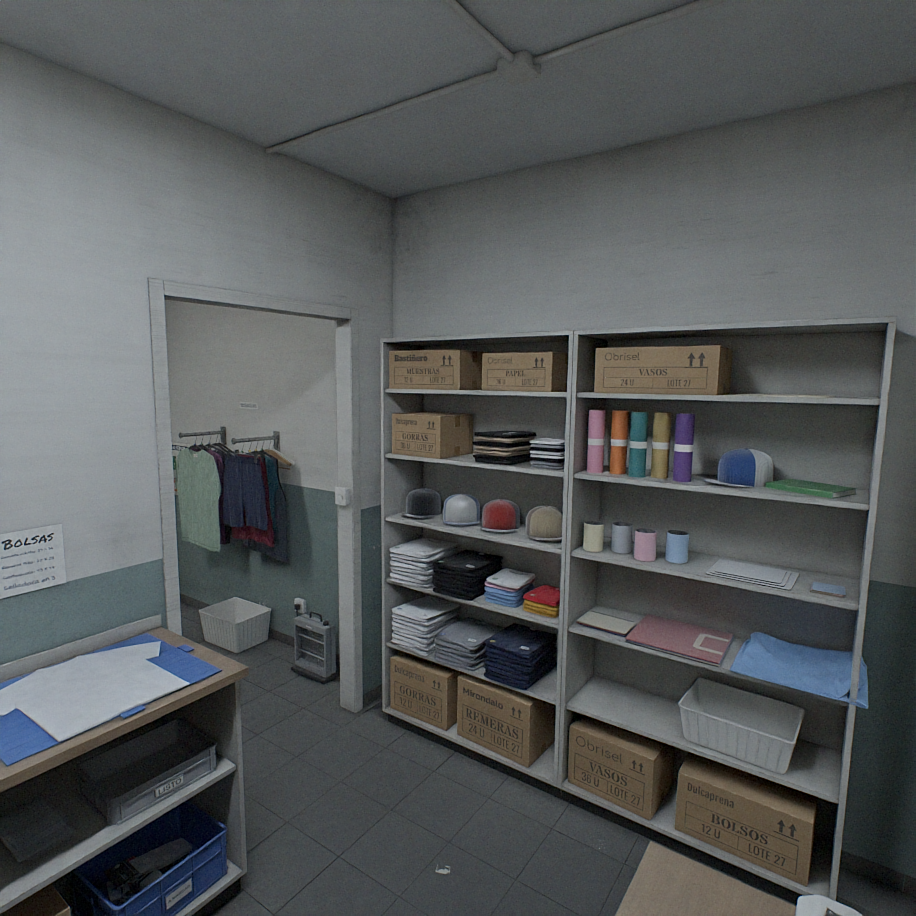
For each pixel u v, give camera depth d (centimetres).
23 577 184.0
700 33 161.1
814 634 216.0
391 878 212.2
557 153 246.5
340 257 282.5
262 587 408.7
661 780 235.0
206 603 451.5
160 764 196.5
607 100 199.8
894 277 193.3
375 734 298.4
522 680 255.8
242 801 199.5
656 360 210.2
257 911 198.4
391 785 260.9
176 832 215.3
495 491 289.5
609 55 172.3
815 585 195.8
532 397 272.7
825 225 202.6
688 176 226.0
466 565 271.5
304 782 262.2
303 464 371.1
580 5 149.6
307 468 369.3
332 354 346.6
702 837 217.9
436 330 301.6
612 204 243.7
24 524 183.5
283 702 327.0
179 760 198.6
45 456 186.7
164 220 211.7
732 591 230.9
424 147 241.7
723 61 174.9
